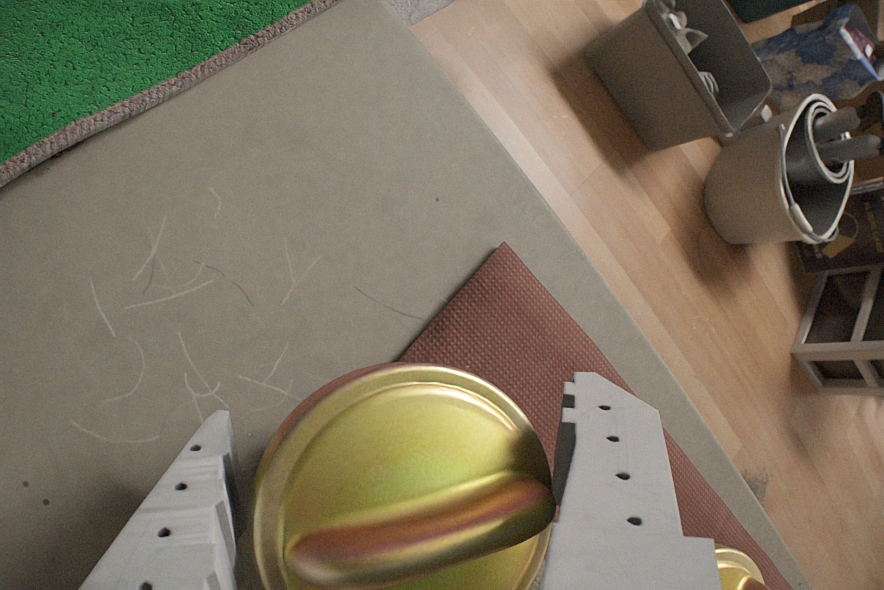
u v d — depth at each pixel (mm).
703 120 1254
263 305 127
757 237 1429
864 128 1243
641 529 71
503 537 84
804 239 1295
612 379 161
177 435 117
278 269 129
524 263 155
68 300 110
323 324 132
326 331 132
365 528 85
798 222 1268
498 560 96
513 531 84
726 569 122
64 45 110
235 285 125
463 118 152
